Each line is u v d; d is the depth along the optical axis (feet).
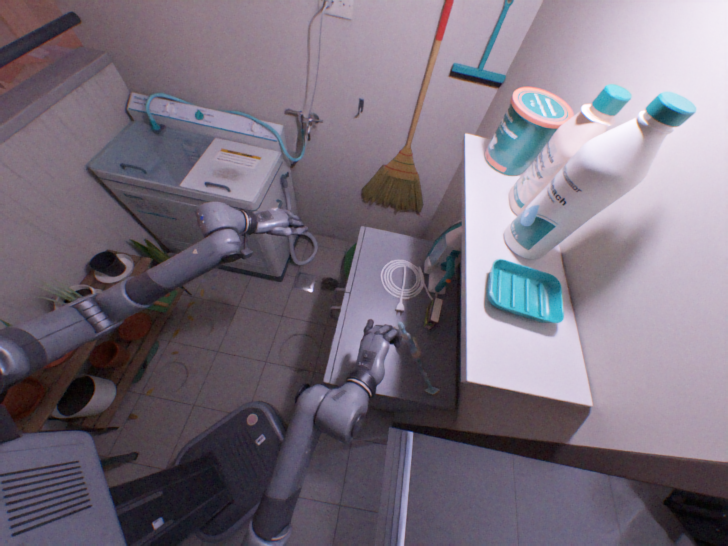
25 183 3.224
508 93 2.995
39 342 1.385
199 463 3.405
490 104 3.510
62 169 3.581
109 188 4.086
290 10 3.033
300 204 5.947
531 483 4.835
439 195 5.023
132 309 1.895
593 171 1.080
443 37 3.006
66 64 3.520
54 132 3.400
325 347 5.541
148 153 4.650
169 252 5.936
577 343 1.361
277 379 5.140
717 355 0.848
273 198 4.470
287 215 2.349
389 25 2.998
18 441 1.043
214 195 3.798
